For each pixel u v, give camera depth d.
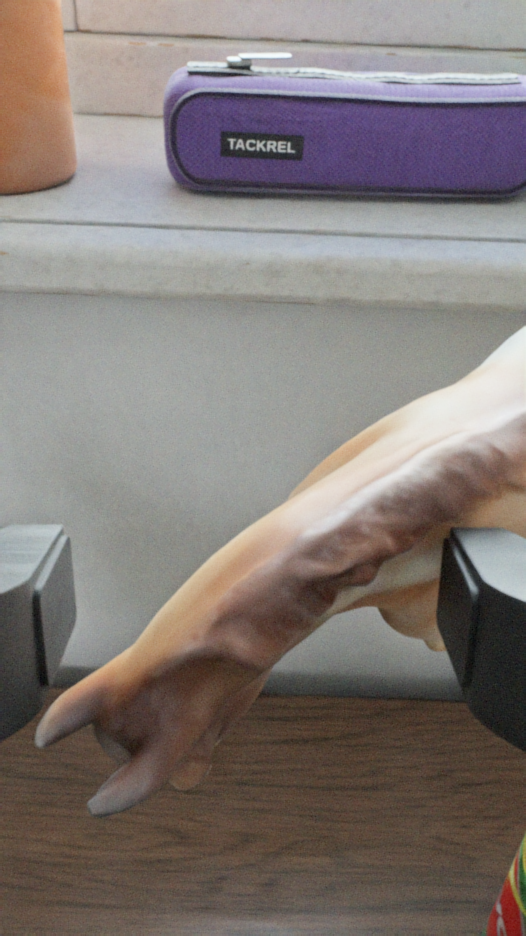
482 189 0.410
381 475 0.122
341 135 0.388
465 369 0.425
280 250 0.360
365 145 0.391
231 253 0.358
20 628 0.107
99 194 0.408
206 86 0.382
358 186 0.405
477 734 0.535
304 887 0.452
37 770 0.503
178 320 0.410
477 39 0.511
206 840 0.471
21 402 0.442
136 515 0.490
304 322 0.410
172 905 0.442
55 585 0.118
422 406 0.146
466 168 0.400
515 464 0.130
